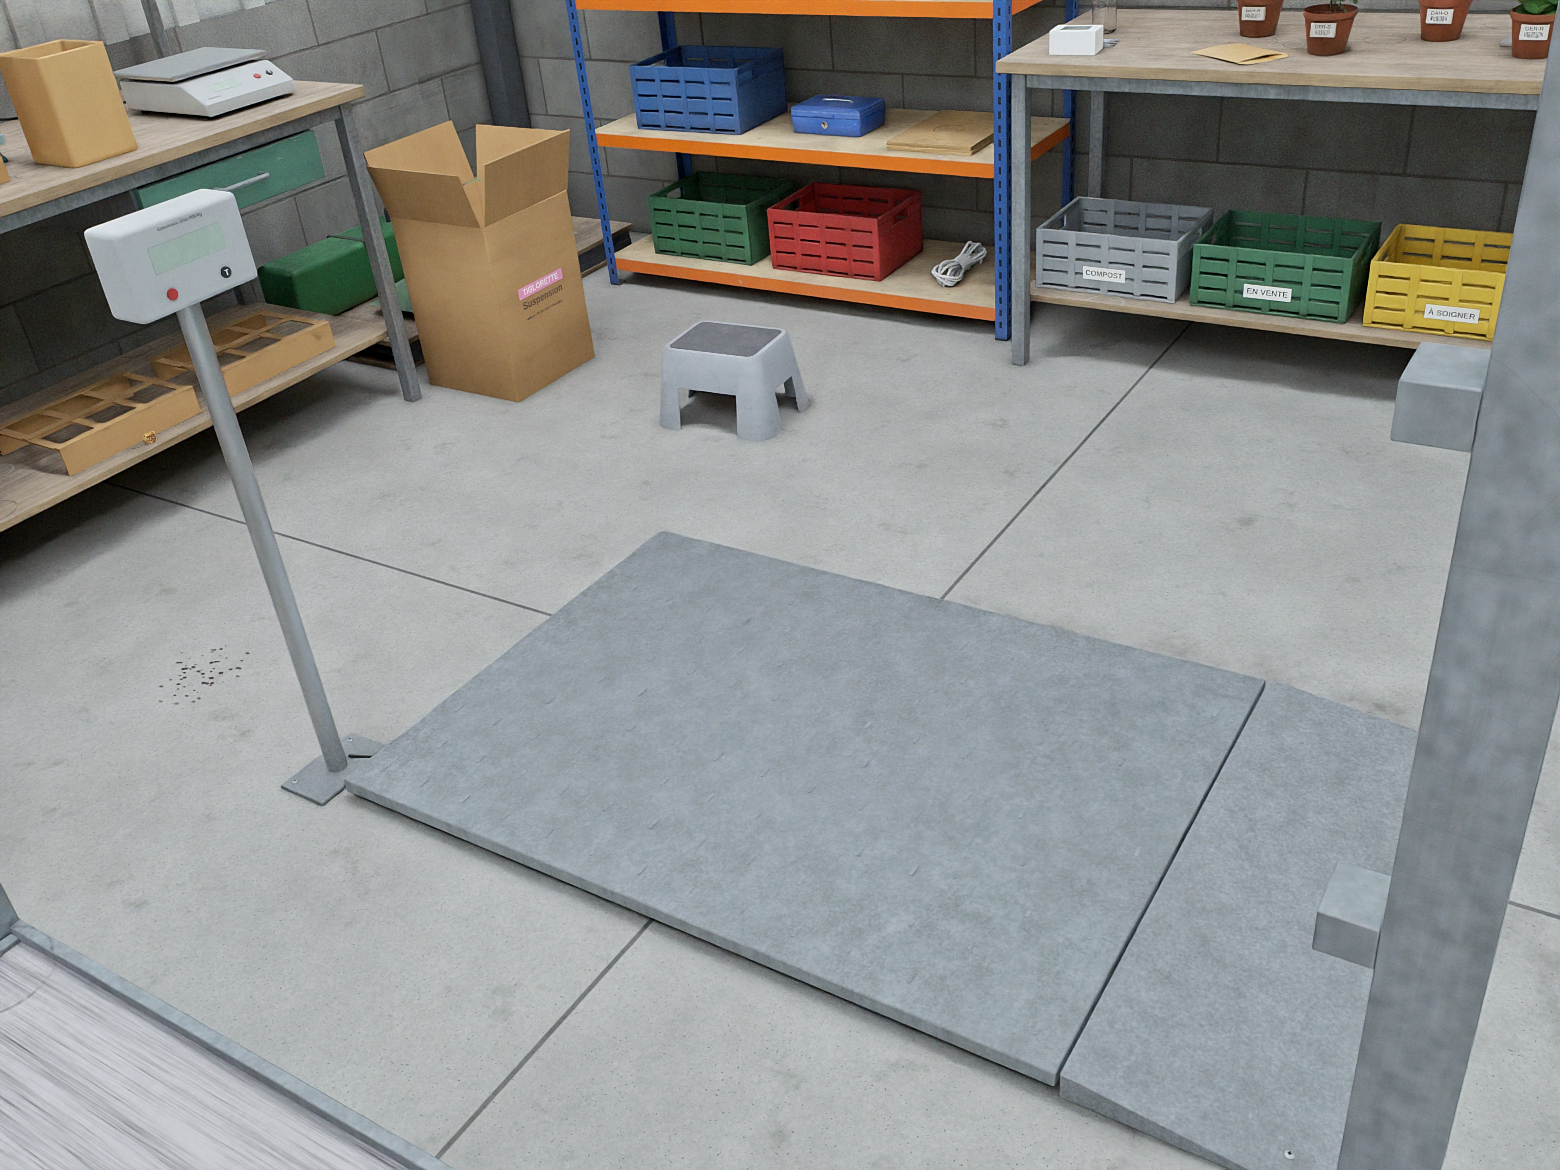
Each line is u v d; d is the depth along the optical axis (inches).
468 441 153.64
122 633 125.57
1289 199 158.42
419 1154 46.23
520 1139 76.59
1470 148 146.20
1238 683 102.30
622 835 94.16
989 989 80.27
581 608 118.99
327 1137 47.78
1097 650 107.30
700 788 97.58
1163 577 118.37
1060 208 173.59
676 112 185.71
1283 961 81.25
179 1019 52.16
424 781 100.88
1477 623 16.71
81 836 101.92
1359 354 152.41
